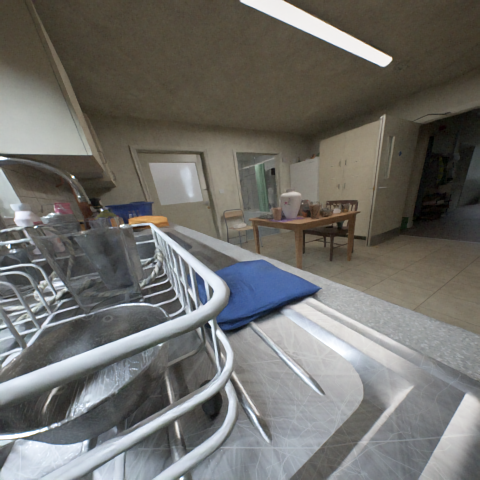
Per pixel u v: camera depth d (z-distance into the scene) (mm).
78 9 948
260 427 102
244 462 90
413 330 157
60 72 770
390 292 1380
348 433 96
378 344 144
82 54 1220
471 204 5153
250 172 5486
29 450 103
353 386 120
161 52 1265
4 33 657
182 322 52
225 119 2432
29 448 104
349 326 165
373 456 85
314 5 1044
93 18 999
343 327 165
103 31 1077
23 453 102
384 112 2507
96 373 124
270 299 211
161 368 110
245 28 1145
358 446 89
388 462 83
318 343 156
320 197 3105
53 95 750
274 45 1298
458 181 4847
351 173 2572
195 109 2092
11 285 169
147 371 95
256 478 85
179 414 63
